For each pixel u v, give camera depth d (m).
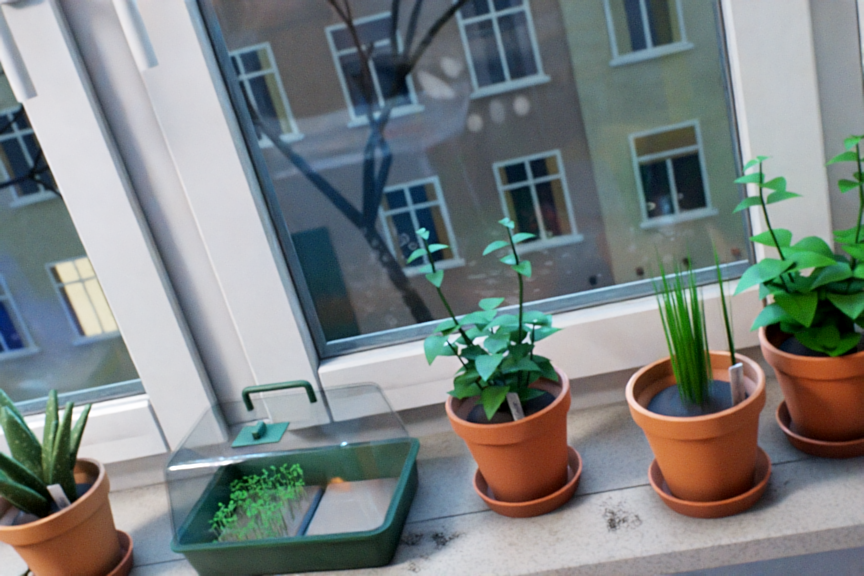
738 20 0.902
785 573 0.985
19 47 0.966
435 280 0.900
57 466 0.969
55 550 0.972
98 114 0.991
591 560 0.876
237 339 1.106
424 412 1.126
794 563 0.979
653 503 0.924
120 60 0.982
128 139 1.017
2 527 0.957
